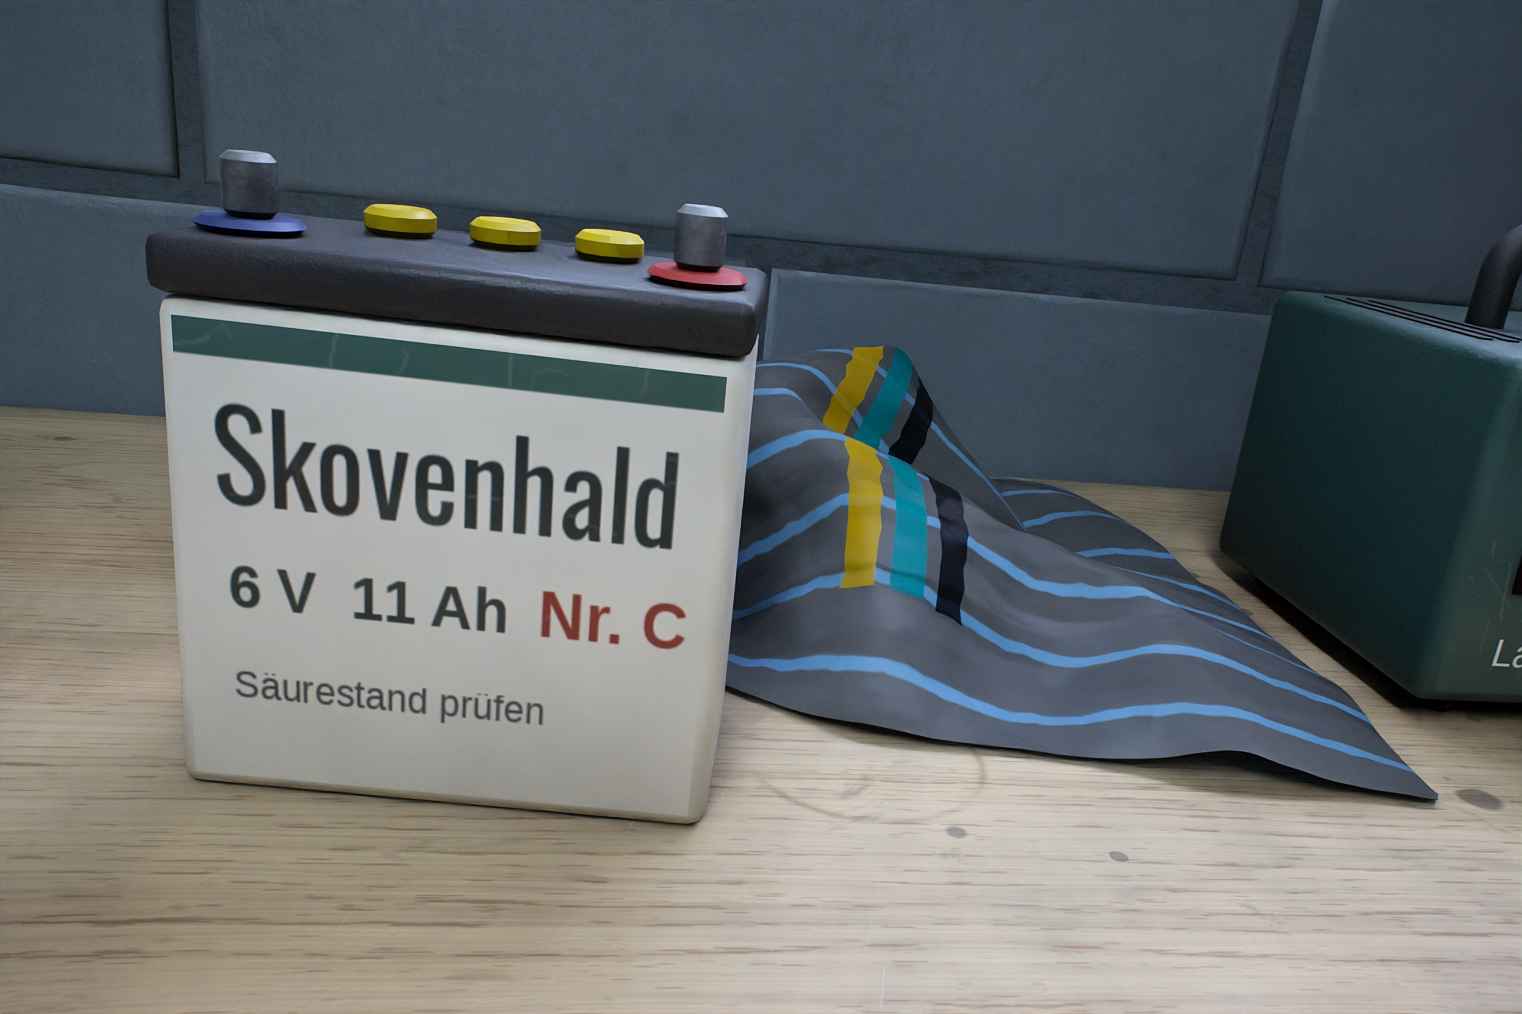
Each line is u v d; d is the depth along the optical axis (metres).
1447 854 0.311
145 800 0.270
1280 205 0.601
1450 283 0.626
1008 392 0.614
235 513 0.257
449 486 0.255
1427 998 0.254
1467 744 0.375
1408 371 0.392
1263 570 0.469
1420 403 0.385
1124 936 0.262
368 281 0.241
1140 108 0.576
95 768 0.280
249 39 0.516
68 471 0.471
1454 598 0.369
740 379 0.249
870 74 0.554
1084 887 0.278
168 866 0.249
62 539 0.406
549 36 0.531
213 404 0.250
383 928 0.238
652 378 0.248
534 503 0.256
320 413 0.250
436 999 0.221
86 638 0.341
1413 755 0.363
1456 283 0.626
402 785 0.277
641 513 0.257
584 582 0.262
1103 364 0.616
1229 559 0.527
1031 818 0.304
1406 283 0.623
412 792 0.278
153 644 0.341
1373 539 0.404
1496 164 0.609
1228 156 0.589
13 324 0.540
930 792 0.310
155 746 0.292
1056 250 0.593
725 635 0.287
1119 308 0.608
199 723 0.273
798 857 0.276
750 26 0.541
